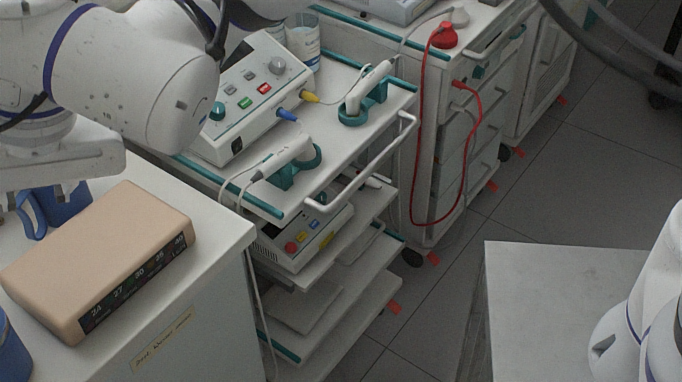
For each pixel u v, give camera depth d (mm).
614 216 2171
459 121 1674
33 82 594
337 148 1263
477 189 2079
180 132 594
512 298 1021
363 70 1393
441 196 1819
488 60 1662
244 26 654
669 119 2500
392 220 1886
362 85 1297
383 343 1859
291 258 1350
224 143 1199
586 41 331
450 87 1529
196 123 629
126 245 886
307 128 1304
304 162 1210
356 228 1456
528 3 1729
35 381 806
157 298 887
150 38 590
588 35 331
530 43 1969
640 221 2154
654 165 2331
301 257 1359
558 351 957
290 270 1363
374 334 1880
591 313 1000
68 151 746
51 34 574
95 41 575
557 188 2262
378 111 1337
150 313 871
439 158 1699
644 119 2502
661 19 2972
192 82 577
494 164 2123
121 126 594
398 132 1539
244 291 1096
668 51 2339
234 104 1243
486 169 2071
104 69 572
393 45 1515
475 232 2133
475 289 1176
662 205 2201
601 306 1008
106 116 591
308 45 1368
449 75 1493
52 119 661
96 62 572
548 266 1062
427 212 1820
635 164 2336
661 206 2198
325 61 1458
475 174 1995
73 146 727
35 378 809
